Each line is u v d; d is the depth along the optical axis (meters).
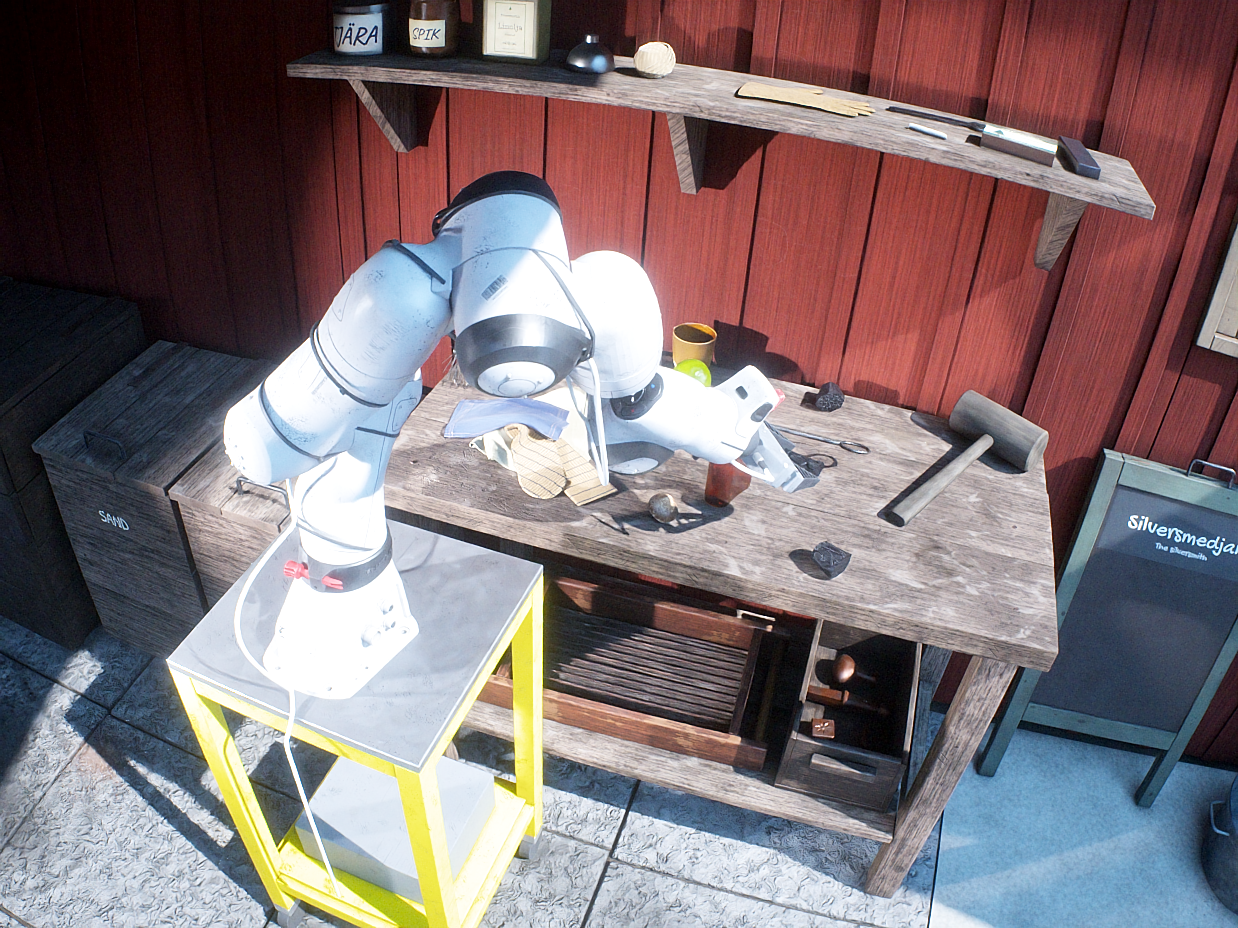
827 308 1.712
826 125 1.283
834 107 1.346
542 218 0.848
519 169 1.736
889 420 1.710
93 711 2.002
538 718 1.570
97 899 1.620
